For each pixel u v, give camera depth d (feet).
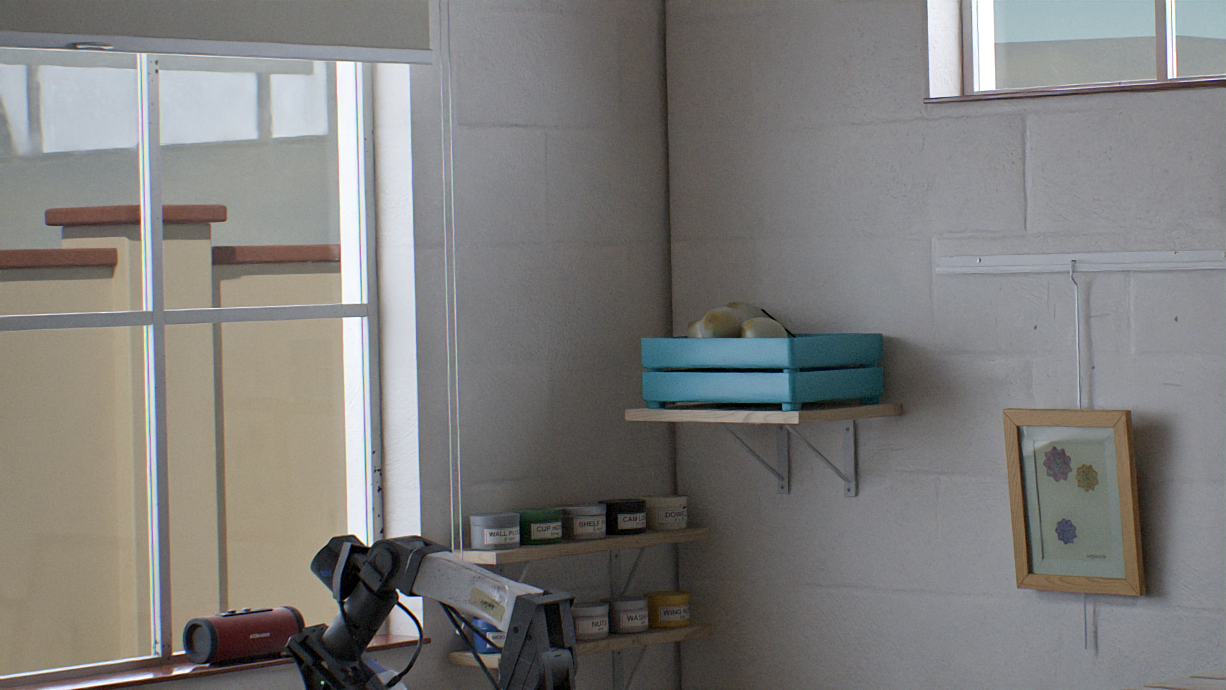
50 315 15.877
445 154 17.487
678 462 18.802
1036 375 17.100
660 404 17.770
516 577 17.836
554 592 13.501
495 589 13.450
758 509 18.410
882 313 17.780
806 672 18.178
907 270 17.660
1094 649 16.876
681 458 18.779
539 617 13.327
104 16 15.631
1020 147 17.150
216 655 16.243
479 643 17.326
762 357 17.215
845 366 17.965
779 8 18.251
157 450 16.358
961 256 17.382
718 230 18.563
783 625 18.289
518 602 13.315
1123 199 16.717
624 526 18.072
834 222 18.011
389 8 17.049
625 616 18.070
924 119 17.569
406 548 13.634
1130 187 16.687
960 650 17.454
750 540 18.440
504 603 13.413
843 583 17.992
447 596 13.572
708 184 18.614
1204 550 16.417
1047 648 17.076
